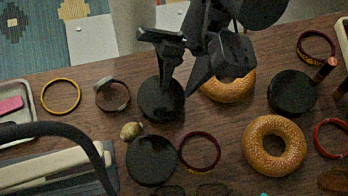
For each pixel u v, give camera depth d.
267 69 0.733
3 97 0.697
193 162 0.666
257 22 0.445
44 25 1.599
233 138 0.683
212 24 0.498
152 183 0.618
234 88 0.681
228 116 0.697
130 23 1.133
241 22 0.436
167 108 0.669
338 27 0.750
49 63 1.538
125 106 0.692
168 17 1.614
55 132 0.156
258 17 0.441
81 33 1.576
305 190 0.654
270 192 0.651
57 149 0.668
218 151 0.665
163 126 0.688
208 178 0.657
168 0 1.659
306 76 0.697
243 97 0.690
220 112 0.700
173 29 1.594
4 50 1.554
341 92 0.689
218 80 0.722
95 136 0.678
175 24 1.603
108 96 0.705
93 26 1.590
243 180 0.657
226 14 0.497
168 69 0.537
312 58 0.726
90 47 1.555
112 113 0.694
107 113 0.693
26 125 0.145
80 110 0.694
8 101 0.688
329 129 0.694
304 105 0.677
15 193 0.636
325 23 0.773
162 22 1.605
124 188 0.647
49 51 1.557
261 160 0.636
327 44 0.756
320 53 0.748
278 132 0.664
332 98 0.715
